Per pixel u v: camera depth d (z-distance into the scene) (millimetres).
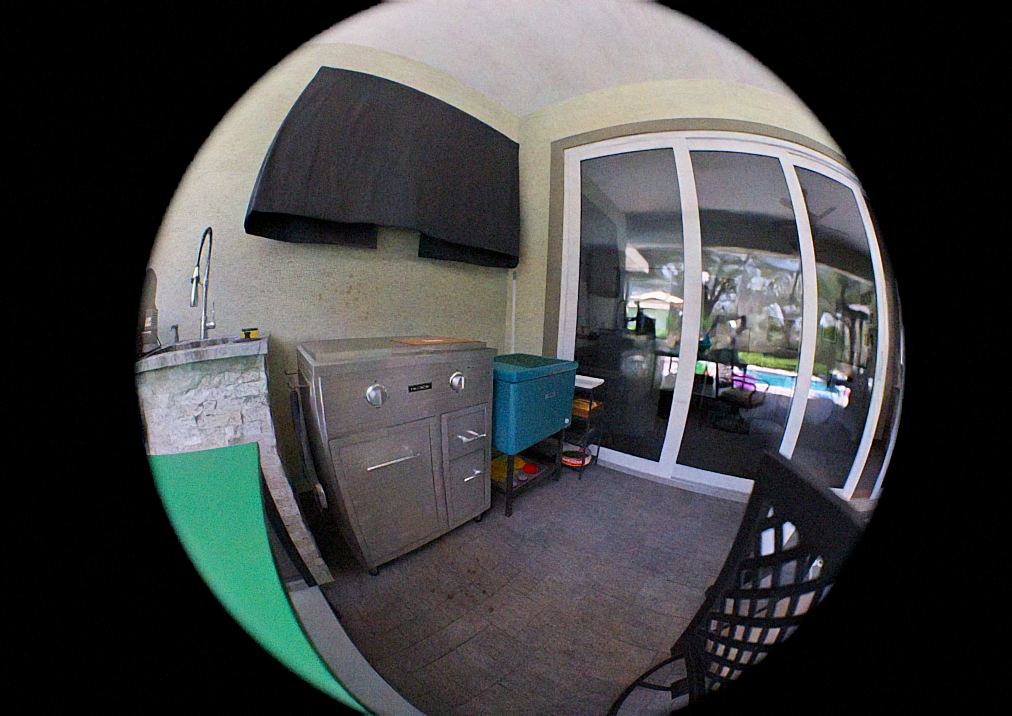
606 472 1747
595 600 742
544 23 692
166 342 399
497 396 1188
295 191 737
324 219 917
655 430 2488
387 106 924
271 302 944
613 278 7019
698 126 1063
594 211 4317
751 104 686
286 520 550
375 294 1416
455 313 1904
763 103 592
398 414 798
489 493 1206
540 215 1998
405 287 1564
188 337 547
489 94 1612
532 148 1952
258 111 386
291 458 1088
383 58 821
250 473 300
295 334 1080
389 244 1418
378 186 1080
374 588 694
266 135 562
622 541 1074
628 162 2542
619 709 200
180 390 273
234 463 301
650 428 2317
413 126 1097
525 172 2033
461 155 1421
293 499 583
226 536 140
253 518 209
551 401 1368
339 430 648
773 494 185
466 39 862
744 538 223
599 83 1341
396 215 1175
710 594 259
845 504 70
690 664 203
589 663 449
